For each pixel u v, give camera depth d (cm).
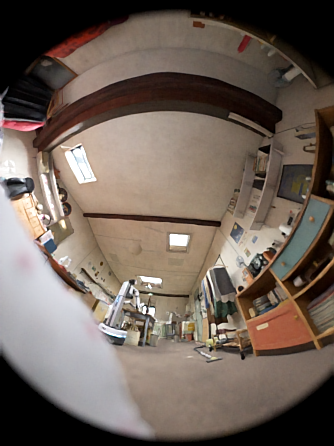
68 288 93.9
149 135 86.9
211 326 153.0
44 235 86.4
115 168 122.2
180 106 53.8
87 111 36.4
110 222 236.9
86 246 228.1
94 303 184.7
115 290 372.3
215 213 199.9
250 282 69.2
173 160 116.3
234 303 102.1
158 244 269.5
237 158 100.9
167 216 218.0
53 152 63.3
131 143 93.5
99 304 193.5
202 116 65.0
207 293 143.8
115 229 248.3
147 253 290.6
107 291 296.7
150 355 54.2
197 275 350.1
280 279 37.4
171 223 234.1
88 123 51.2
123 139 87.2
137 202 185.3
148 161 117.4
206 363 32.8
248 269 83.1
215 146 93.9
